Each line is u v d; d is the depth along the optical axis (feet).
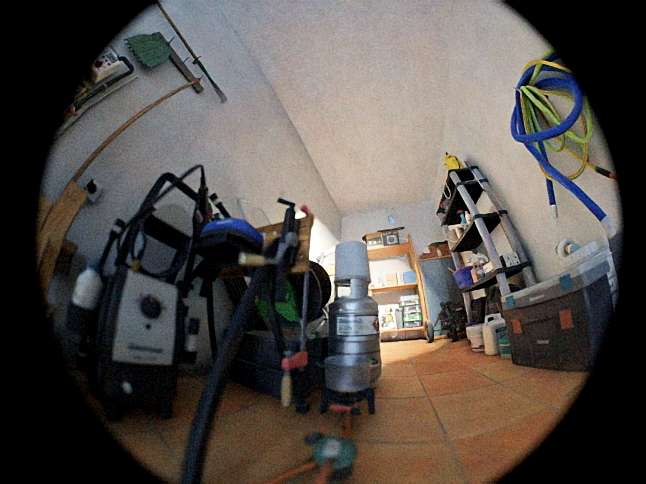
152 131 1.626
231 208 3.363
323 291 3.399
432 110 5.734
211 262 2.220
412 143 7.434
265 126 4.872
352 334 2.367
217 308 2.623
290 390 1.119
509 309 1.735
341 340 2.369
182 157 2.241
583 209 1.099
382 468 0.517
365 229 12.196
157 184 1.465
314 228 7.947
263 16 2.725
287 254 1.866
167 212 1.378
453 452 0.477
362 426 1.089
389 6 2.401
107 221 1.102
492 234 4.753
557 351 0.708
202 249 1.666
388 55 4.044
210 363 2.136
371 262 10.828
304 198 7.327
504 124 2.784
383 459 0.606
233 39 2.990
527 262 2.837
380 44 3.724
